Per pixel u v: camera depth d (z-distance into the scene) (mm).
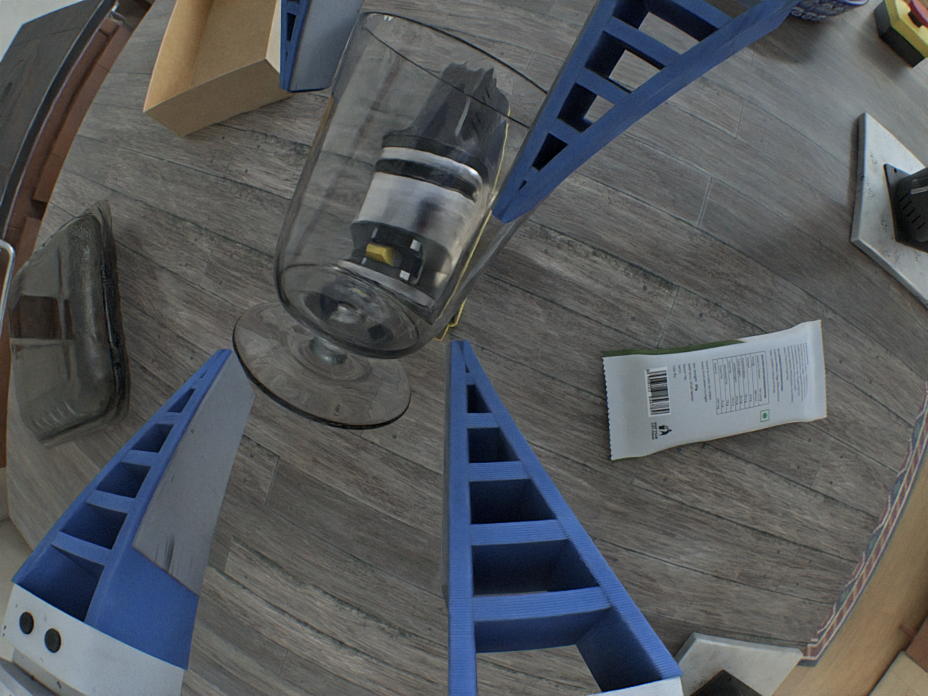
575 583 57
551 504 61
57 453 350
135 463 66
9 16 382
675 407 262
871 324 265
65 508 350
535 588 71
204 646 325
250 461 317
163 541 60
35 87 346
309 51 96
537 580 68
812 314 273
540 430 295
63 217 353
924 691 532
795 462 273
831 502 267
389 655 304
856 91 262
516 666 293
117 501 58
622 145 290
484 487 67
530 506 69
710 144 283
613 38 65
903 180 233
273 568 315
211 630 324
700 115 283
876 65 256
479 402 84
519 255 297
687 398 260
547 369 295
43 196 438
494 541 57
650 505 285
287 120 318
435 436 302
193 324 324
